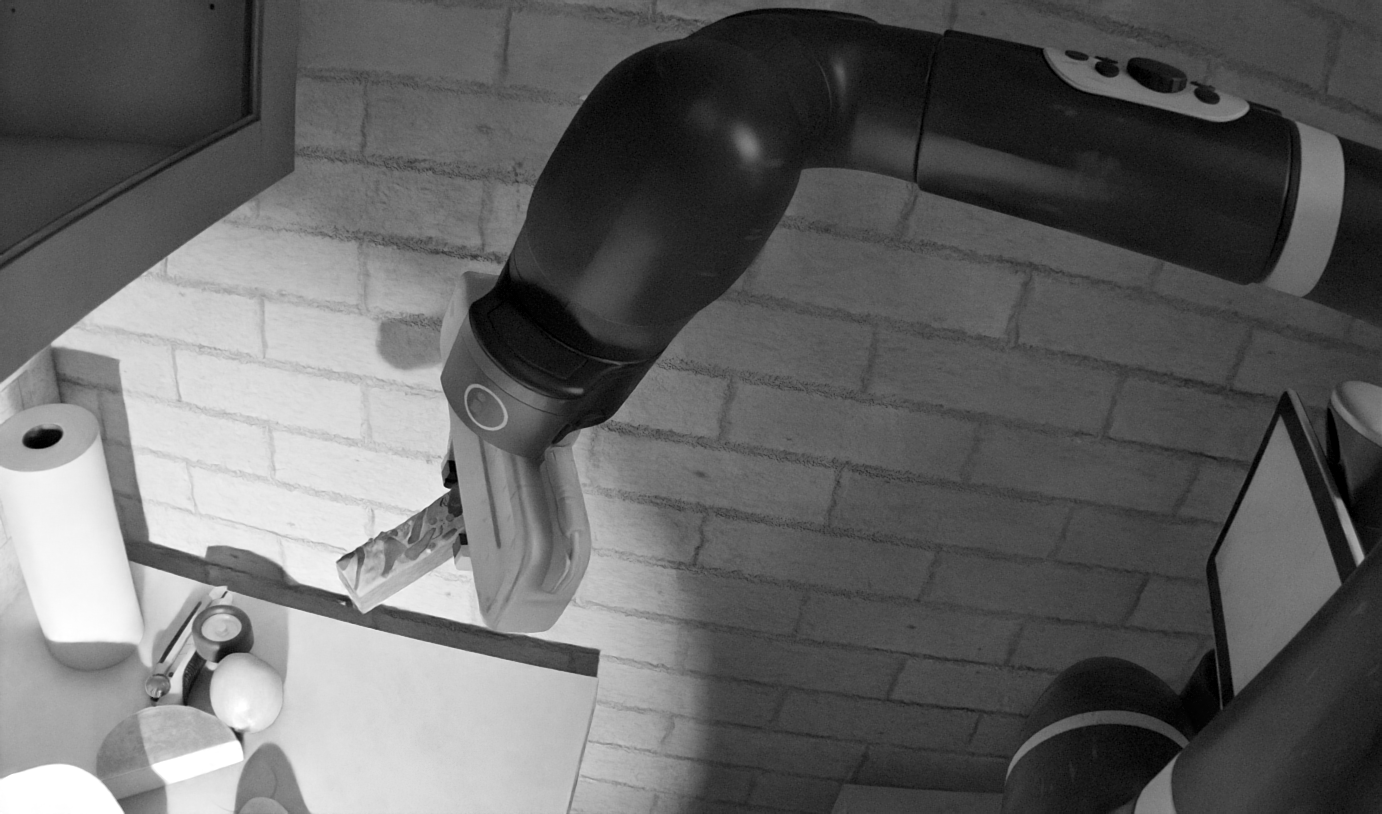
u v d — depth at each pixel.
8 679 0.733
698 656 0.959
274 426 0.882
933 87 0.445
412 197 0.762
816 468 0.843
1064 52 0.438
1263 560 0.554
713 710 0.994
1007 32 0.655
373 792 0.742
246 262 0.803
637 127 0.353
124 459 0.927
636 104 0.354
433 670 0.880
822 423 0.821
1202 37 0.633
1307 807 0.320
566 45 0.694
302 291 0.811
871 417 0.814
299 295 0.813
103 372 0.877
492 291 0.417
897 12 0.658
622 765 1.052
